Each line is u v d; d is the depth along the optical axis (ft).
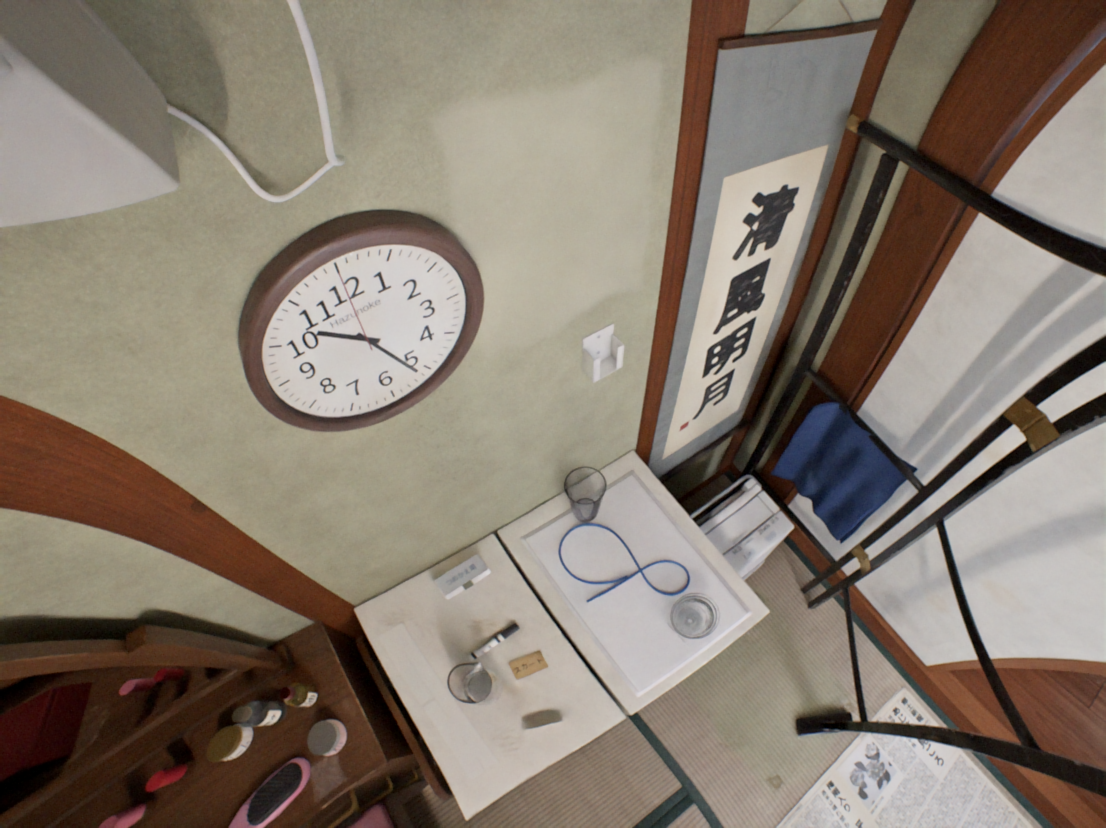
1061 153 2.271
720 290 3.390
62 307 1.207
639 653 3.432
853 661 4.342
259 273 1.520
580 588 3.733
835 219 3.697
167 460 1.729
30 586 1.770
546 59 1.595
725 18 1.828
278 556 2.600
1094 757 4.672
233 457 1.950
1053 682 4.995
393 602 3.614
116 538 1.823
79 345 1.287
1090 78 2.116
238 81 1.103
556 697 3.235
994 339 2.991
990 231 2.704
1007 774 4.533
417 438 2.663
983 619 4.044
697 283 3.164
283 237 1.495
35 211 0.678
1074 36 2.027
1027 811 4.407
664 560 3.840
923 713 4.787
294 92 1.202
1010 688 4.941
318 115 1.292
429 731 3.041
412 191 1.692
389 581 3.611
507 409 2.966
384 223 1.594
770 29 2.003
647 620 3.581
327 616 3.432
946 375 3.494
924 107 2.602
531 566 3.832
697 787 4.471
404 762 3.457
